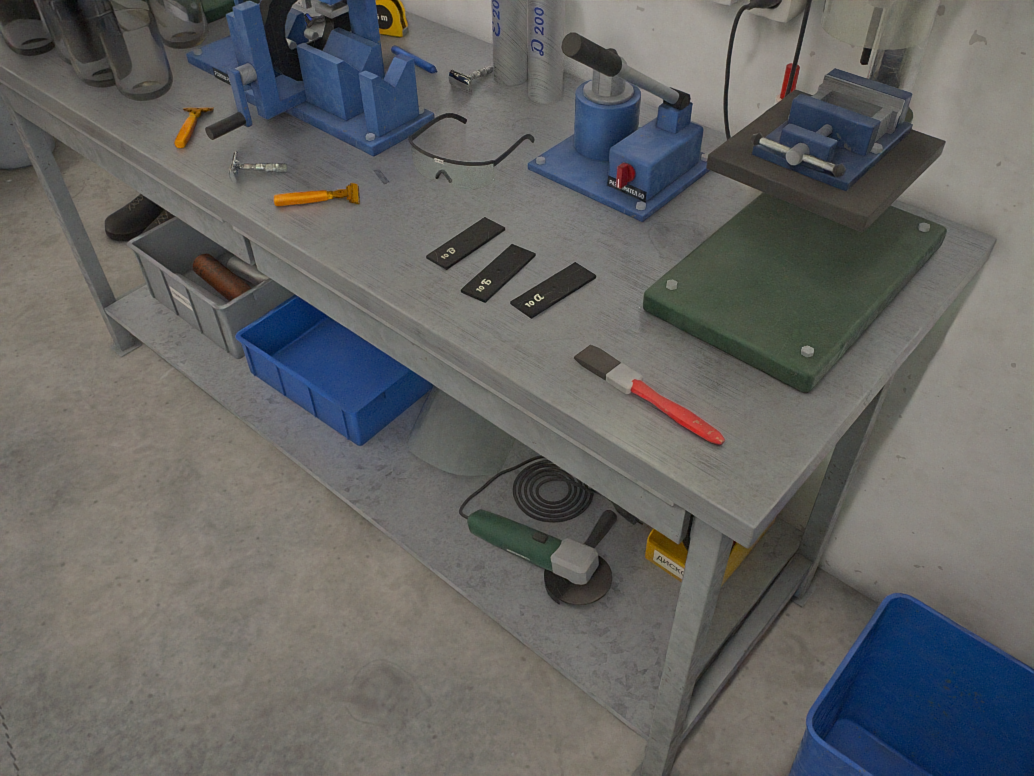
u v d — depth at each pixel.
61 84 1.624
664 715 1.427
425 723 1.709
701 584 1.143
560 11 1.441
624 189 1.326
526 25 1.538
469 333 1.138
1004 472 1.481
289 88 1.515
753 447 0.999
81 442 2.221
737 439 1.008
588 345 1.119
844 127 1.014
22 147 3.055
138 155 1.473
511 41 1.536
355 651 1.816
